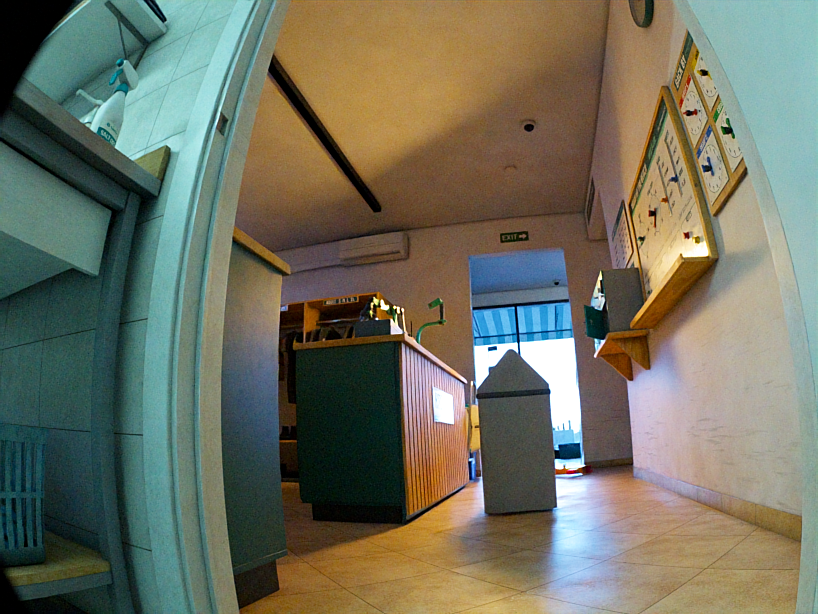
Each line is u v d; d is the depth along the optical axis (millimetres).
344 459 2213
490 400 2381
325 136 3472
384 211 5020
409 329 5284
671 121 1759
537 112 3477
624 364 3464
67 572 431
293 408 5290
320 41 2490
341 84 2957
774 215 638
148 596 571
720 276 1577
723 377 1629
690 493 2043
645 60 1948
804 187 472
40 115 394
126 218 663
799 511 1012
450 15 2413
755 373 1338
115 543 554
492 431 2349
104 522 546
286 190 4322
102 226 632
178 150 742
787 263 620
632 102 2380
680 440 2245
